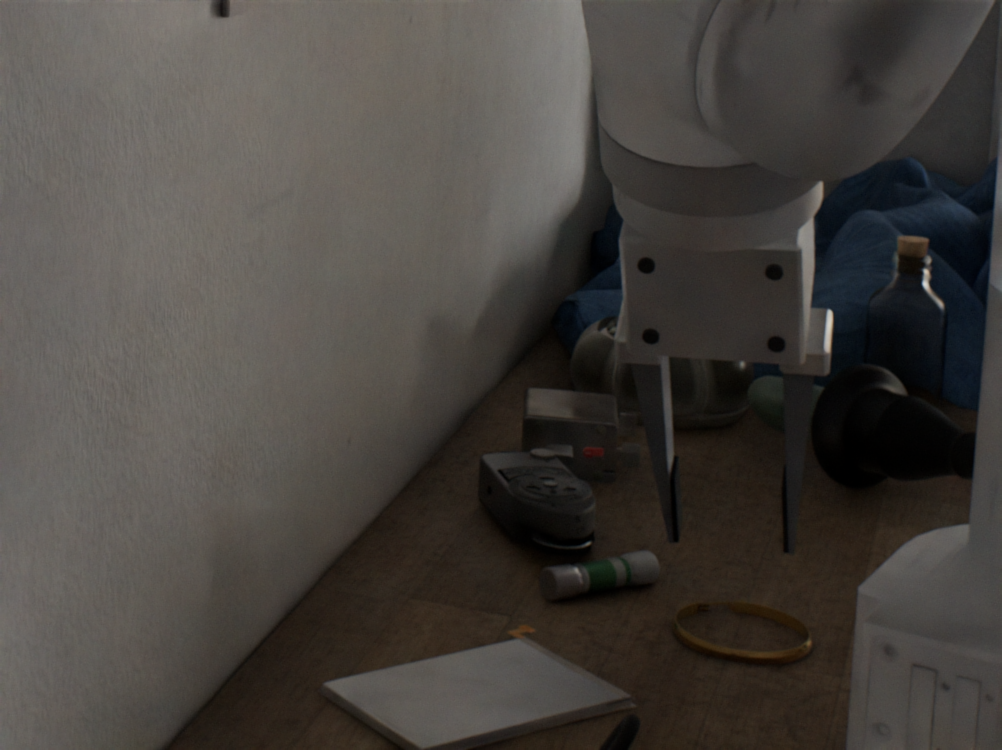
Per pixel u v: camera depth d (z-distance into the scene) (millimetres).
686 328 761
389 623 859
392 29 954
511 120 1193
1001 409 698
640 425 1126
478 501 1005
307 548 894
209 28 739
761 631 863
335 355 910
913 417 997
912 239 1125
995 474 701
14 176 604
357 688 786
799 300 741
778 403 1077
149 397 713
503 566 924
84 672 679
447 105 1056
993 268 707
